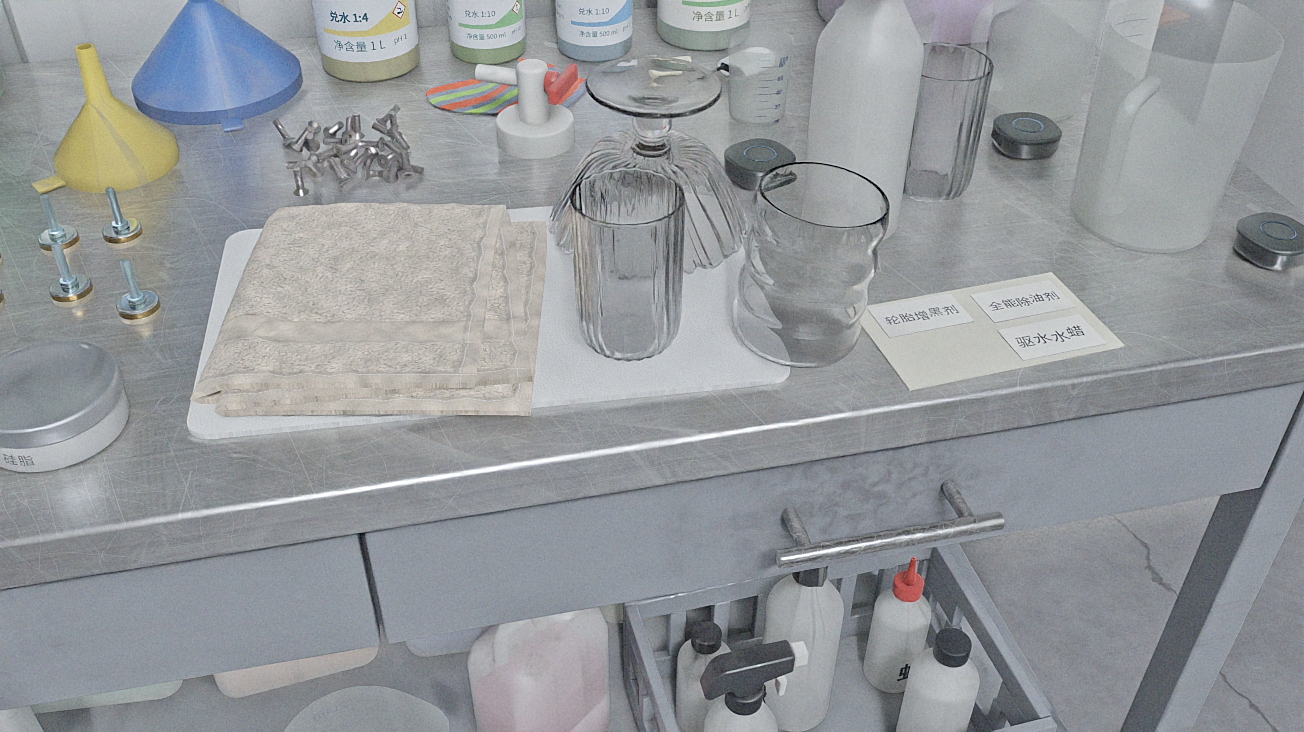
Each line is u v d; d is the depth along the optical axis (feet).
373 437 2.217
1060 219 2.848
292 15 3.656
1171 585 5.659
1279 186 8.414
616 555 2.489
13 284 2.593
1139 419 2.619
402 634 2.485
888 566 4.320
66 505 2.070
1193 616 3.241
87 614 2.246
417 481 2.135
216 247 2.715
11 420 2.088
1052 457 2.628
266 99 3.223
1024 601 5.577
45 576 2.064
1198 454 2.746
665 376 2.345
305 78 3.407
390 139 3.125
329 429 2.233
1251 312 2.559
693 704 4.058
